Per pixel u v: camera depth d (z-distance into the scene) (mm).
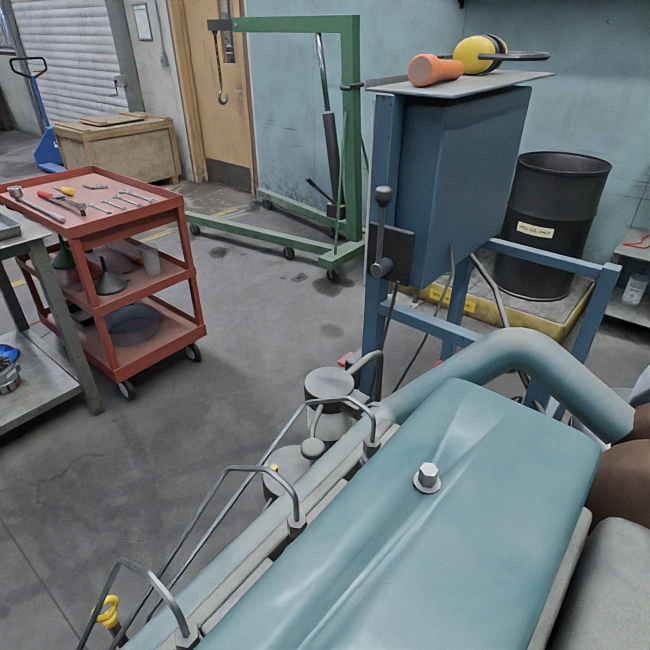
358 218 3223
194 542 1574
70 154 4599
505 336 575
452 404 447
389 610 289
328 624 283
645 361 2413
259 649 272
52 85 6227
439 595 297
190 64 4585
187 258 2077
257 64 3911
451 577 307
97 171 2345
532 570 313
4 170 5695
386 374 2330
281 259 3487
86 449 1922
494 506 352
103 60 5221
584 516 452
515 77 987
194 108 4795
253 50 3874
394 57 3119
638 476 432
